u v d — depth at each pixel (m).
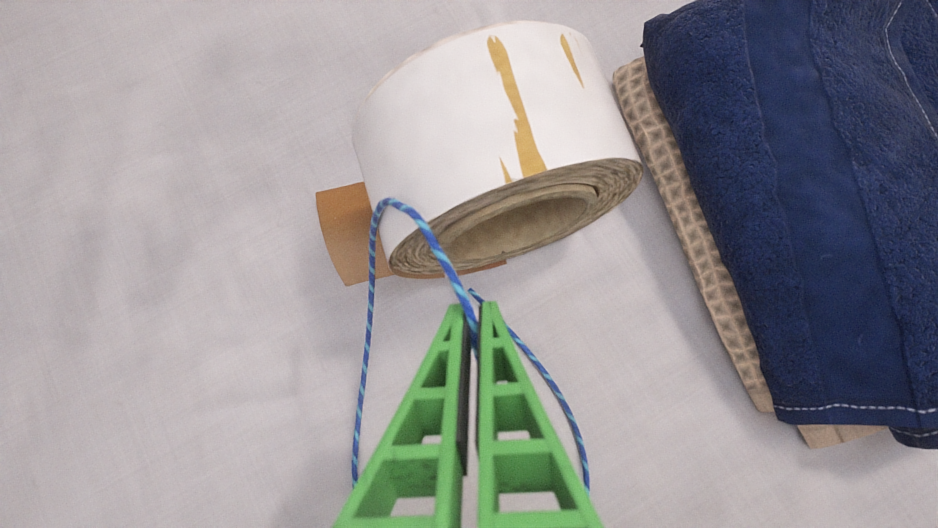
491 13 0.295
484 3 0.297
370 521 0.096
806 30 0.221
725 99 0.219
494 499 0.099
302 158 0.277
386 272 0.259
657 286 0.254
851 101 0.215
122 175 0.278
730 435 0.236
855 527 0.226
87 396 0.250
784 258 0.210
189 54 0.295
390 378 0.248
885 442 0.234
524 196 0.175
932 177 0.207
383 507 0.109
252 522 0.234
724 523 0.228
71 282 0.264
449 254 0.211
